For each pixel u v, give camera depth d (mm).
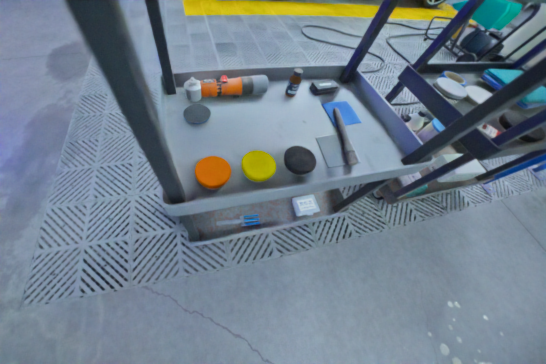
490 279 813
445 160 897
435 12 2683
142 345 639
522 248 896
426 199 1010
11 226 803
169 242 822
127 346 634
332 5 2421
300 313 717
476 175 906
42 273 749
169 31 1758
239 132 518
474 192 1054
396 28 2210
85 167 976
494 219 972
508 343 691
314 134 533
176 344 647
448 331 705
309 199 805
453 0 3142
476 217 971
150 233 834
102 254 777
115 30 121
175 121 524
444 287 787
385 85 1542
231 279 764
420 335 695
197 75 580
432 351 671
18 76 1316
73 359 605
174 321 681
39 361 594
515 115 620
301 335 681
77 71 1377
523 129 453
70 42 1577
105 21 115
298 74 547
